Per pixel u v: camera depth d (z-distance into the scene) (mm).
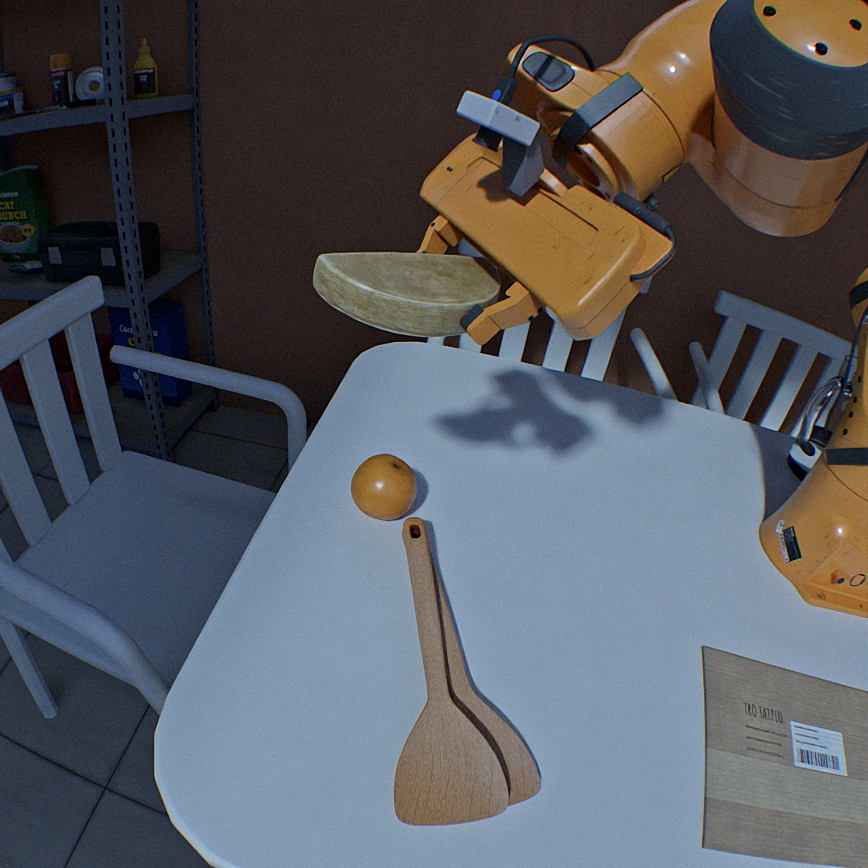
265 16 1104
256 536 561
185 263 1532
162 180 1494
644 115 249
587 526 594
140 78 1163
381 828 349
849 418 449
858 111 135
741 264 1179
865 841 290
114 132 1045
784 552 543
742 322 1113
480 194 339
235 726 404
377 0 1023
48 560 879
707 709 413
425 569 496
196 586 863
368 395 775
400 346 900
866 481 433
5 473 789
